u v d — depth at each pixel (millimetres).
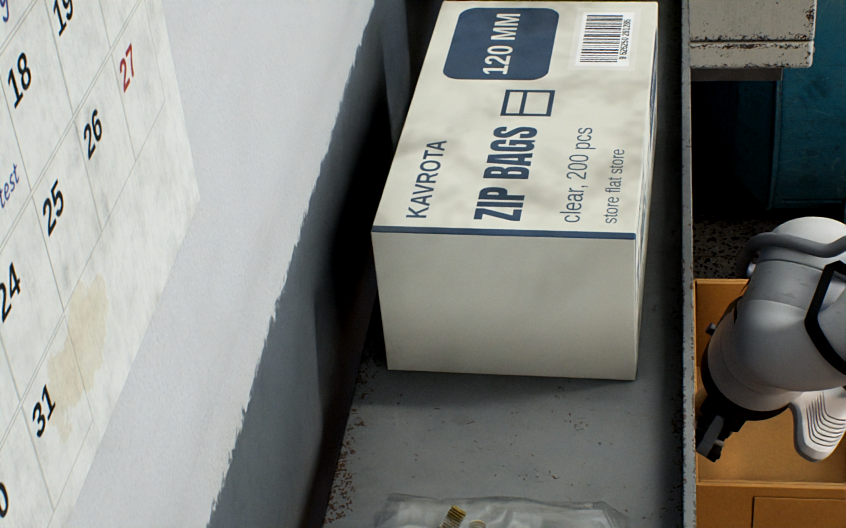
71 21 470
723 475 1489
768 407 1121
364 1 940
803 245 950
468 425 809
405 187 822
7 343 427
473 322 818
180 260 588
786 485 1326
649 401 813
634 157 828
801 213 3308
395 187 823
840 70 2525
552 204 800
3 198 423
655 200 953
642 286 876
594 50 919
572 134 850
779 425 1536
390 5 1029
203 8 614
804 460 1497
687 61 1049
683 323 837
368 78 955
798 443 1115
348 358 903
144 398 548
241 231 672
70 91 470
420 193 817
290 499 765
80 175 479
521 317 812
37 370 447
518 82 897
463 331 823
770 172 2631
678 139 1003
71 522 482
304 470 795
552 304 804
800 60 1728
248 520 688
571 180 816
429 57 927
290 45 756
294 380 771
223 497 648
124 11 516
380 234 794
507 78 902
